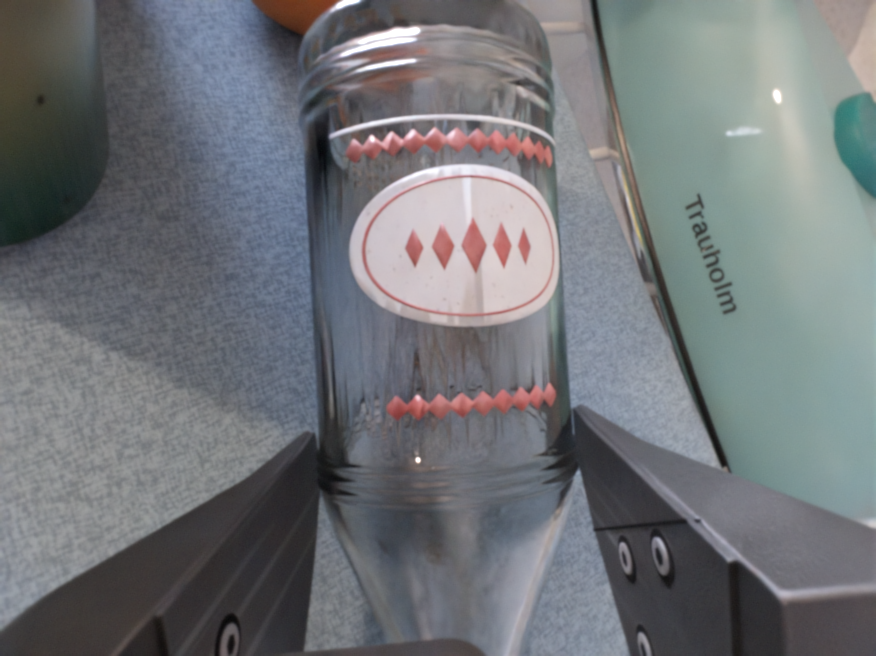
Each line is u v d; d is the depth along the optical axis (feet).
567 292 0.681
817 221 0.666
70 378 0.440
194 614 0.253
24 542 0.404
